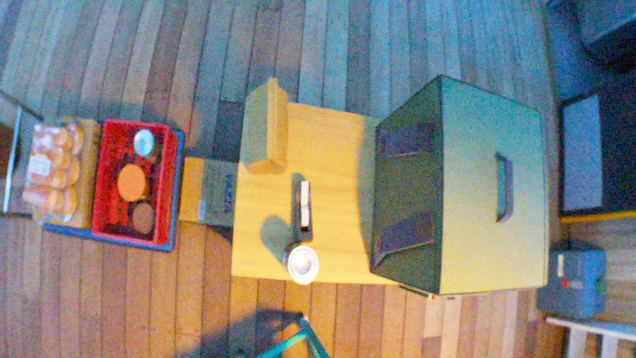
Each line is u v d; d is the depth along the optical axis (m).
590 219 1.726
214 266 1.420
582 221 1.913
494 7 2.075
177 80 1.465
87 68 1.346
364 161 1.064
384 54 1.762
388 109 1.726
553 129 2.104
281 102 0.838
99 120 1.216
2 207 1.141
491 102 0.714
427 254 0.685
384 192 0.964
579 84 2.308
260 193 0.970
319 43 1.671
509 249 0.682
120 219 1.192
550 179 2.034
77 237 1.139
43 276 1.182
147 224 1.127
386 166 0.964
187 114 1.462
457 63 1.897
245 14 1.588
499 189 0.691
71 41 1.330
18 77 1.223
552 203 2.013
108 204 1.137
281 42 1.619
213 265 1.420
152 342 1.302
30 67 1.249
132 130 1.176
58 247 1.223
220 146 1.487
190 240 1.406
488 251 0.664
